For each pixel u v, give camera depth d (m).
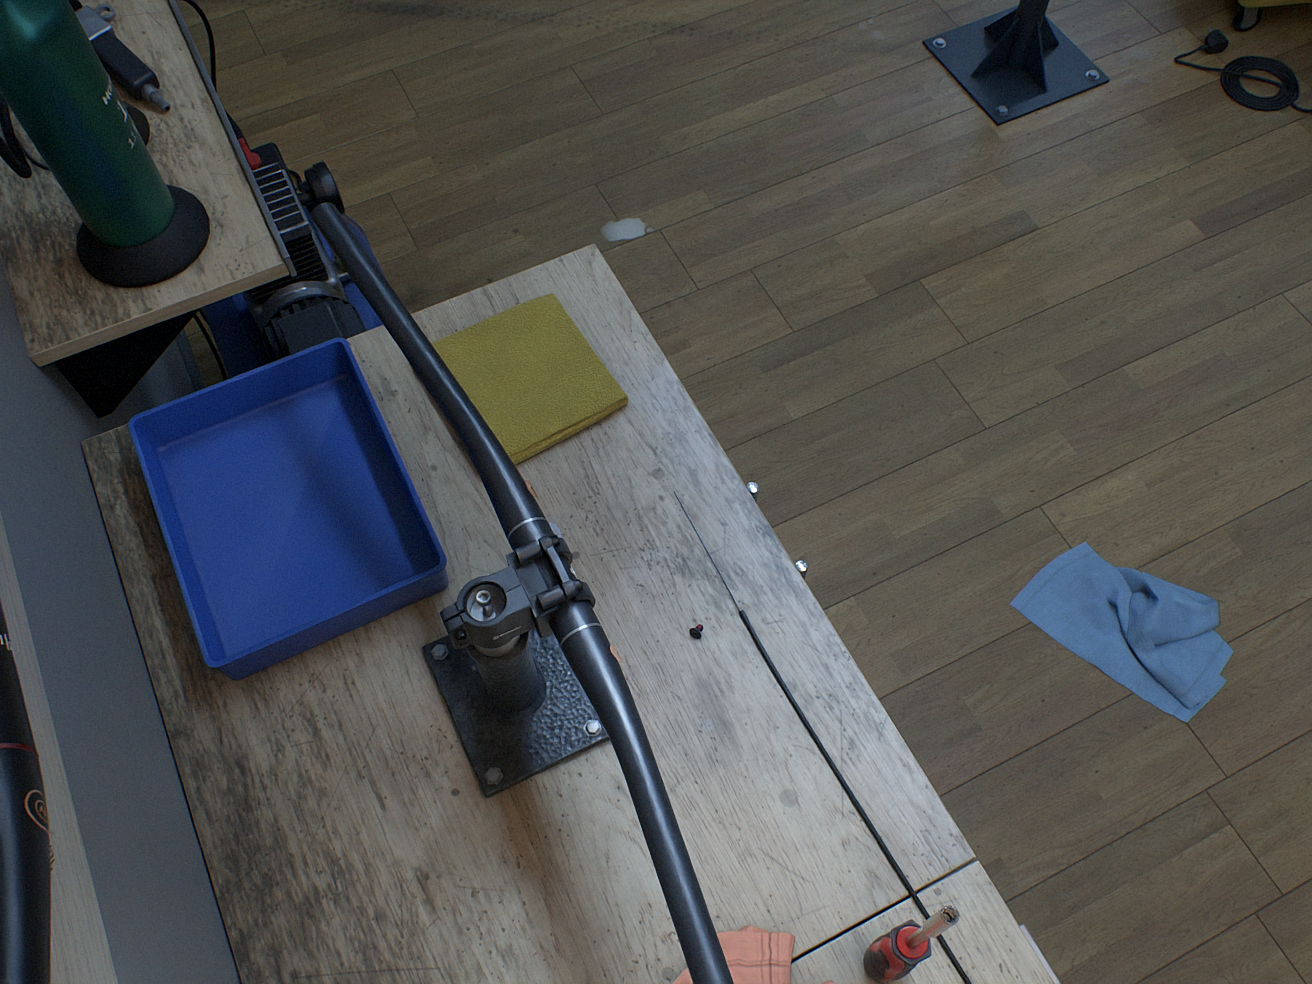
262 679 0.941
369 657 0.949
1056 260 2.280
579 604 0.771
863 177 2.397
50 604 0.784
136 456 1.048
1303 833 1.731
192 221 1.063
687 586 0.975
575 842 0.873
